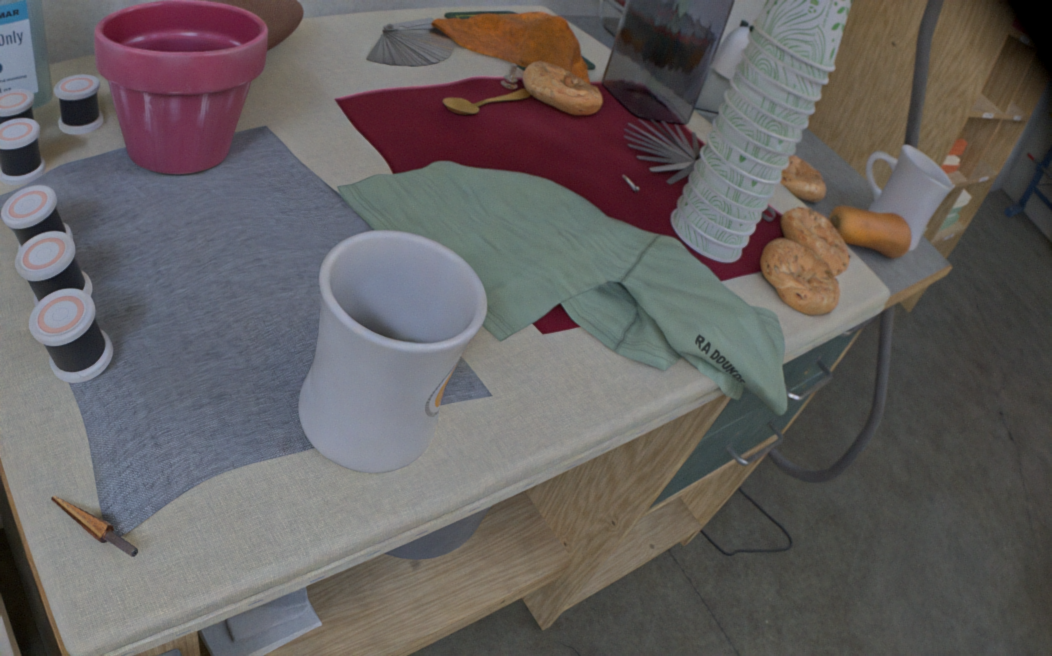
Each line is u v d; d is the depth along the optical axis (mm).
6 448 472
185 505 454
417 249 417
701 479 1081
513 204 621
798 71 446
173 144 596
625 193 669
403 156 670
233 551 439
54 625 431
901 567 1475
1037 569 1475
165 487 458
